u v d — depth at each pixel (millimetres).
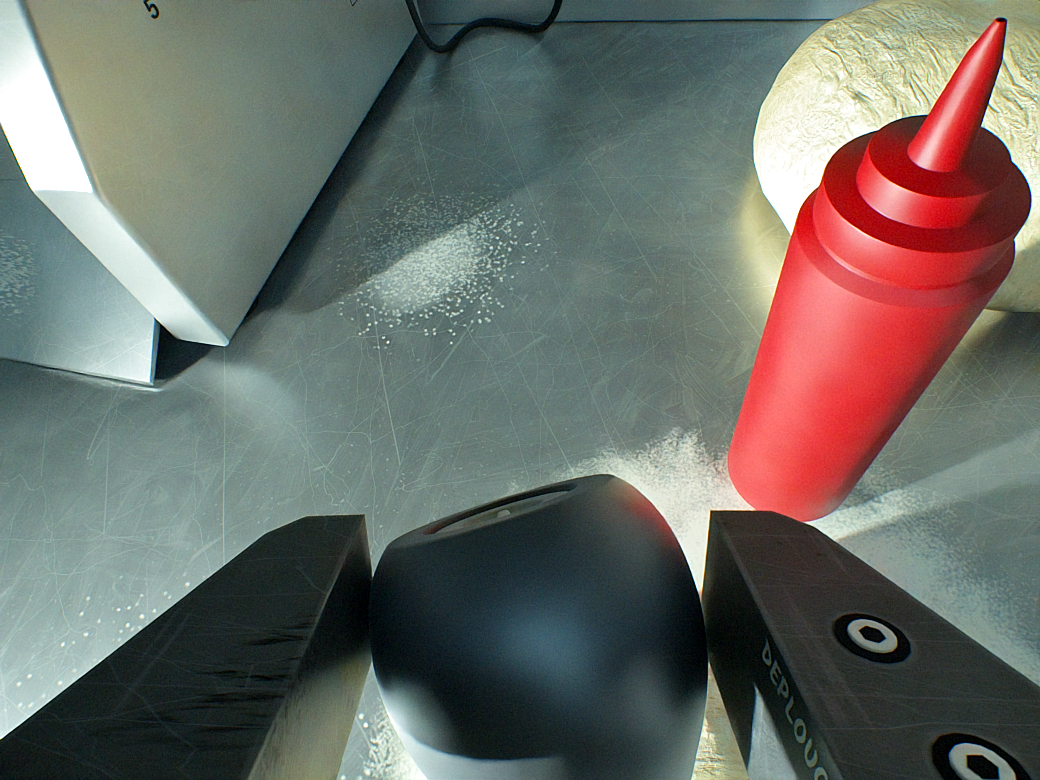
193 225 342
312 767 78
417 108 509
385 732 266
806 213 178
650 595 88
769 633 77
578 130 460
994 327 321
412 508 320
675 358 342
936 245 147
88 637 310
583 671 82
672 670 88
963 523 273
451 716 84
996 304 296
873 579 86
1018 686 68
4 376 420
